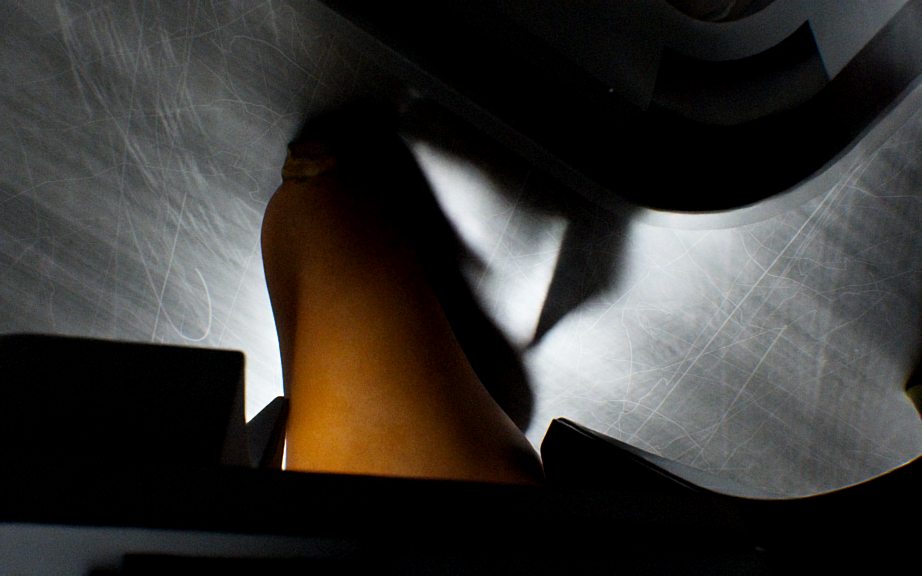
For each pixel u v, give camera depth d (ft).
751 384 0.668
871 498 0.288
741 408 0.683
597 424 0.706
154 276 0.662
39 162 0.614
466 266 0.631
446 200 0.601
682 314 0.637
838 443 0.694
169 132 0.591
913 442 0.686
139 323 0.690
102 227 0.641
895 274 0.601
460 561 0.174
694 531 0.187
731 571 0.186
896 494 0.277
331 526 0.169
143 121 0.588
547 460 0.597
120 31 0.553
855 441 0.691
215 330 0.687
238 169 0.602
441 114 0.565
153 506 0.164
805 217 0.583
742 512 0.362
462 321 0.660
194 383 0.194
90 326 0.697
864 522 0.290
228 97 0.572
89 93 0.580
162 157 0.603
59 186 0.624
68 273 0.668
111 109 0.585
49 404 0.181
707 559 0.187
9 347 0.191
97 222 0.639
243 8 0.537
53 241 0.652
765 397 0.674
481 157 0.580
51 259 0.662
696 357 0.658
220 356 0.201
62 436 0.176
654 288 0.626
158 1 0.540
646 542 0.189
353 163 0.591
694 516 0.189
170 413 0.186
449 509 0.178
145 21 0.548
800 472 0.715
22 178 0.623
